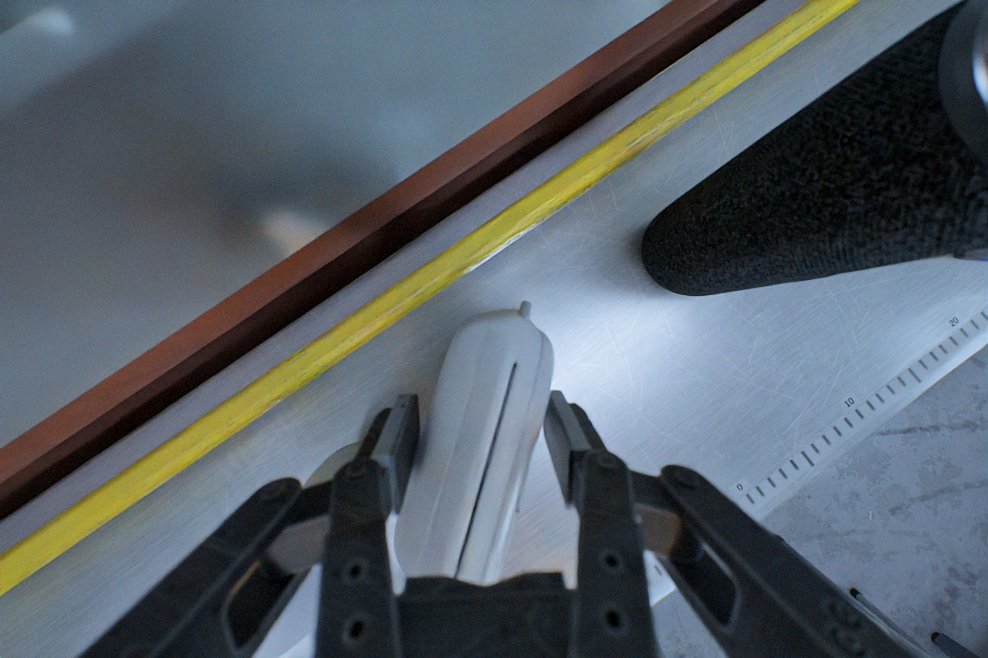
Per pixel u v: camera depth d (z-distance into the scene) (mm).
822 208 106
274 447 227
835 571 1020
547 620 53
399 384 230
